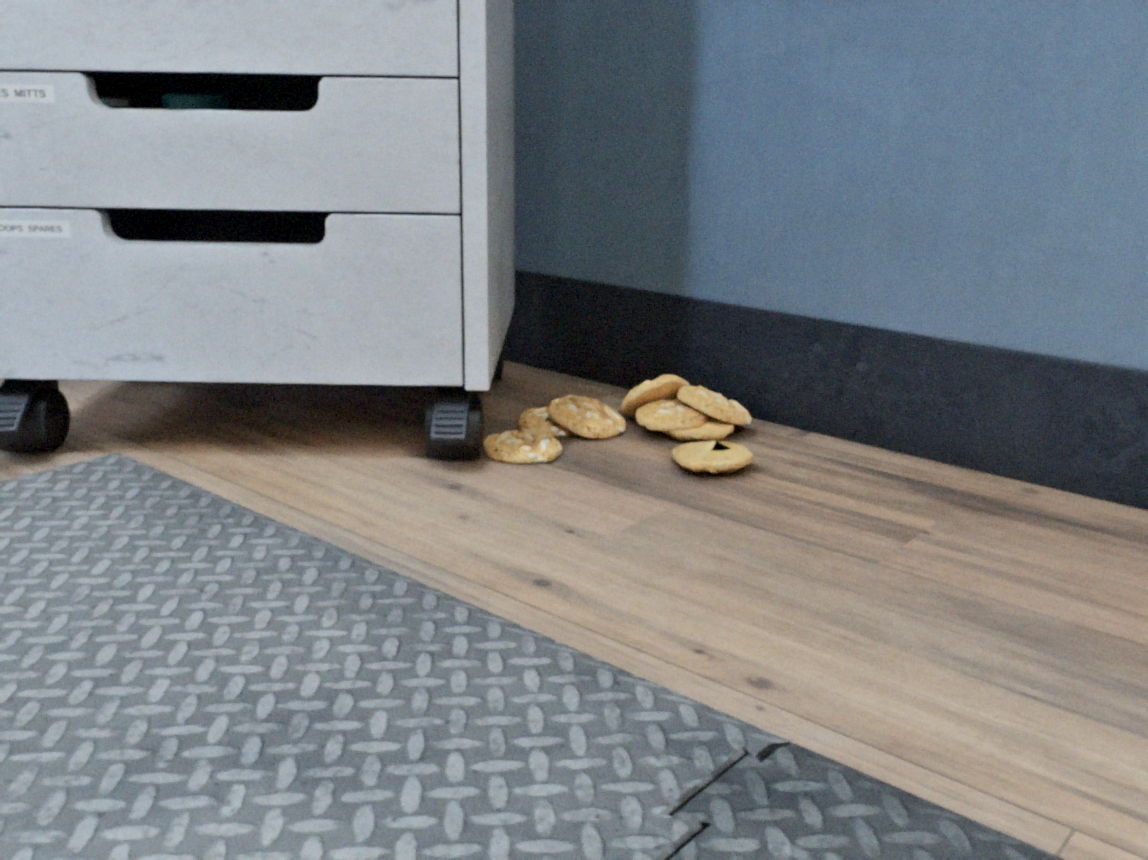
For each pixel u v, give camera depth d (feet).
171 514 2.473
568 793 1.535
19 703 1.730
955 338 2.919
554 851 1.420
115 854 1.401
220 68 2.577
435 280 2.720
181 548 2.298
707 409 3.111
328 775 1.565
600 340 3.691
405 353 2.774
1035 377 2.795
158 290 2.731
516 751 1.628
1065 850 1.487
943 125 2.819
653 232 3.473
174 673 1.823
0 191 2.663
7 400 2.835
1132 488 2.700
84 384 3.597
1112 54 2.536
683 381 3.218
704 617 2.113
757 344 3.301
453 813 1.489
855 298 3.079
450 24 2.545
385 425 3.230
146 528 2.395
